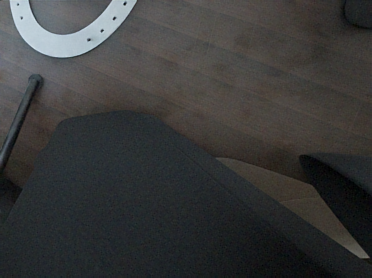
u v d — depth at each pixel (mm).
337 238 63
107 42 160
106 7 155
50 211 59
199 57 143
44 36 166
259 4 128
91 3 158
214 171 61
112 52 160
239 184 55
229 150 148
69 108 180
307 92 129
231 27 134
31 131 197
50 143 121
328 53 122
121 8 145
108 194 61
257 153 143
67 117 183
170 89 153
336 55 121
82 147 103
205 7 136
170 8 143
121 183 65
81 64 170
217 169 63
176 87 151
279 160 140
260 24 129
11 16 180
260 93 136
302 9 122
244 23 132
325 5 119
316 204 75
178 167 66
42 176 81
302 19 123
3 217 111
